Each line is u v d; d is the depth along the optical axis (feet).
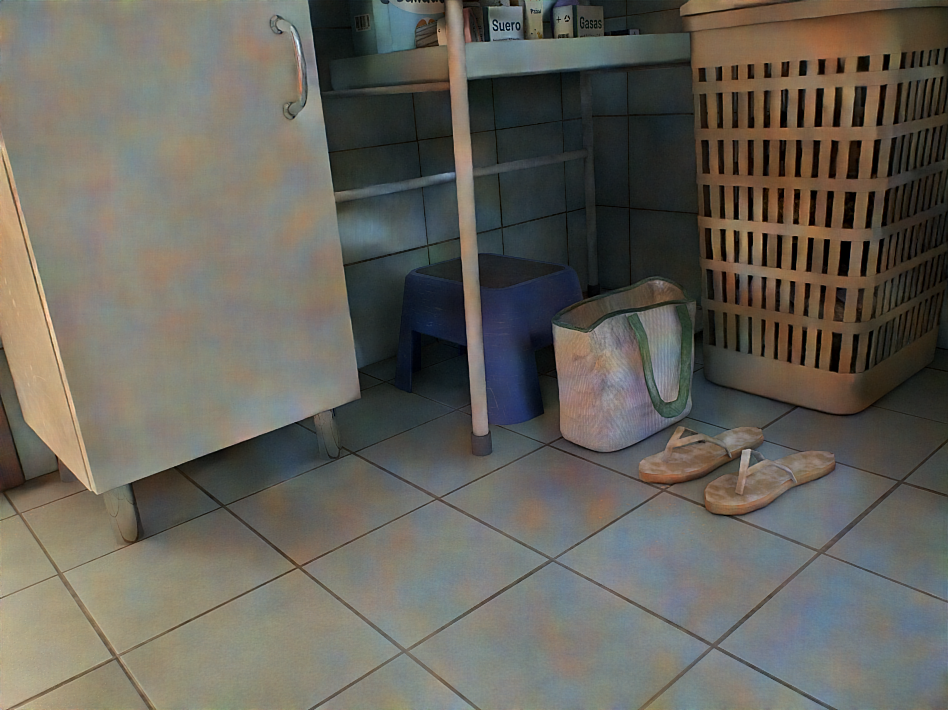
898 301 3.700
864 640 2.313
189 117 2.864
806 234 3.549
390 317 4.989
